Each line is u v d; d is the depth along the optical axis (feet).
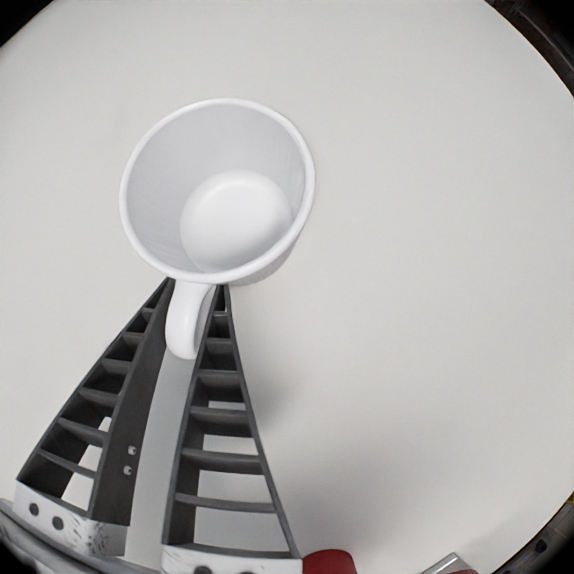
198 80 0.612
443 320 0.619
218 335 0.372
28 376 0.577
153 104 0.607
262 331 0.605
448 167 0.629
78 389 0.243
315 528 0.597
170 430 0.592
